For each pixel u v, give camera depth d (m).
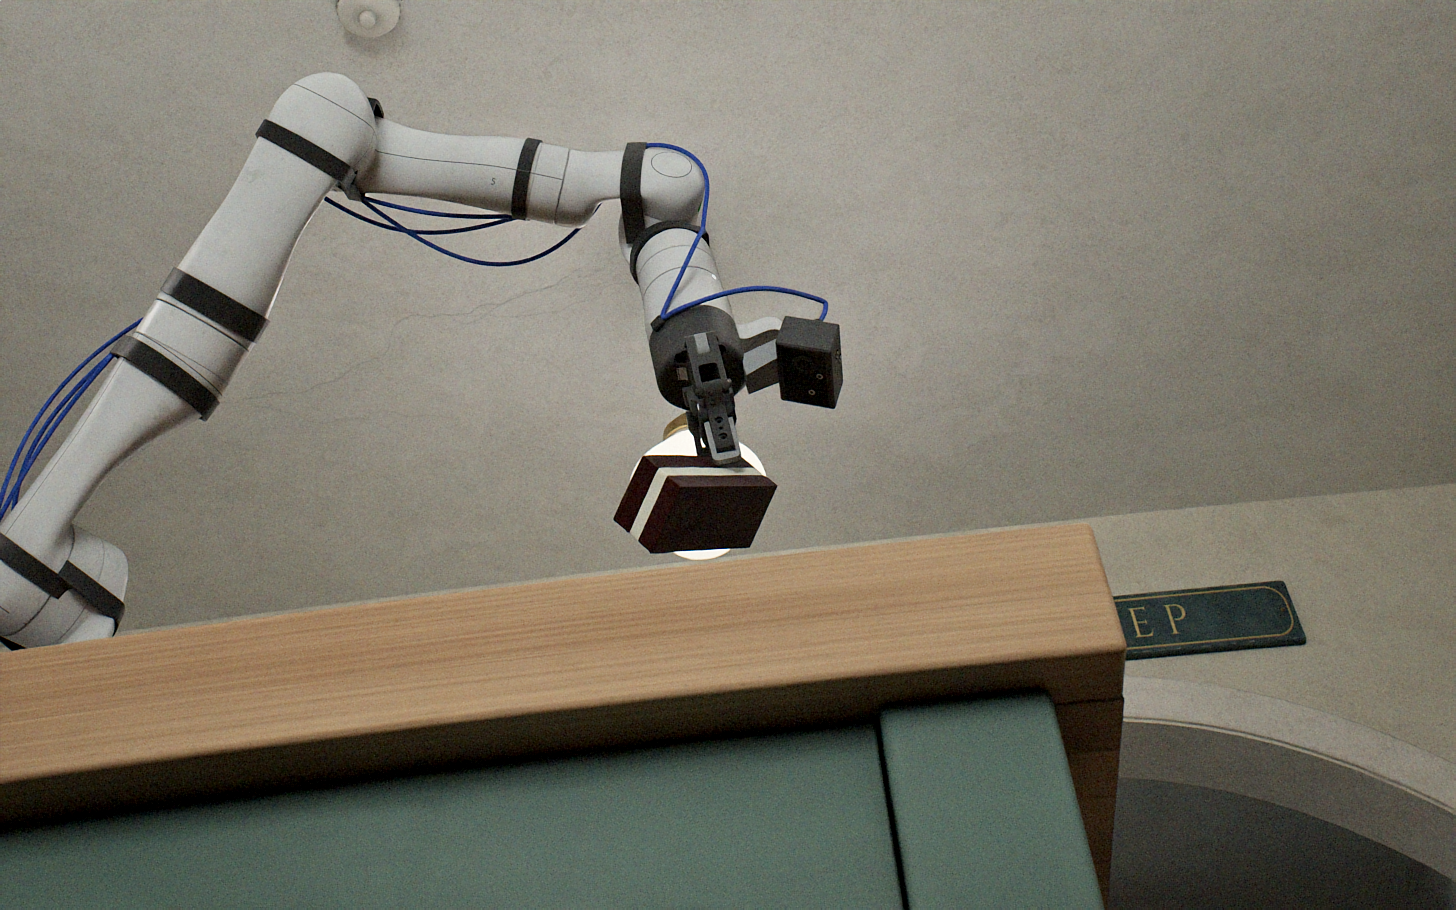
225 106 3.277
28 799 0.795
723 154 3.427
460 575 4.302
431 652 0.803
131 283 3.572
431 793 0.789
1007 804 0.745
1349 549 4.144
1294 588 4.082
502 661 0.795
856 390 3.922
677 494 1.172
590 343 3.772
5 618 1.321
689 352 1.294
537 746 0.794
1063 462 4.131
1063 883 0.719
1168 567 4.156
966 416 4.002
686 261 1.395
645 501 1.187
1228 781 3.967
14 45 3.156
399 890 0.758
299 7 3.133
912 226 3.587
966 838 0.736
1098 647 0.768
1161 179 3.534
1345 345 3.899
